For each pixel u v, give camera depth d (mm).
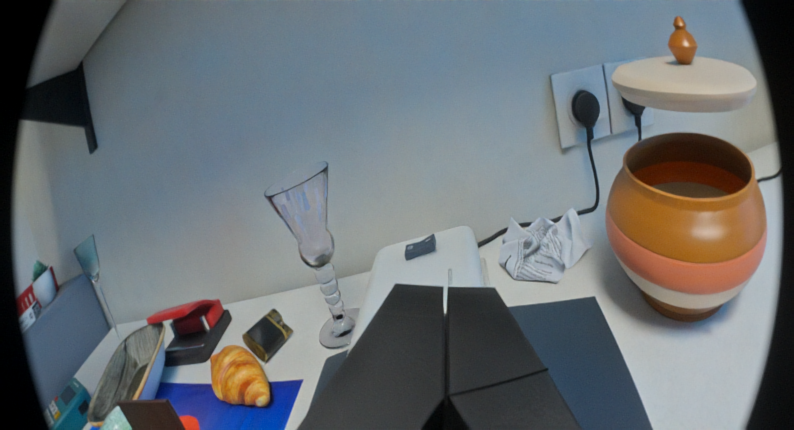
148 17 457
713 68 181
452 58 444
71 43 380
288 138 503
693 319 228
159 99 504
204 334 485
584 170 464
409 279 313
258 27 455
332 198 524
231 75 481
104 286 678
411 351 52
